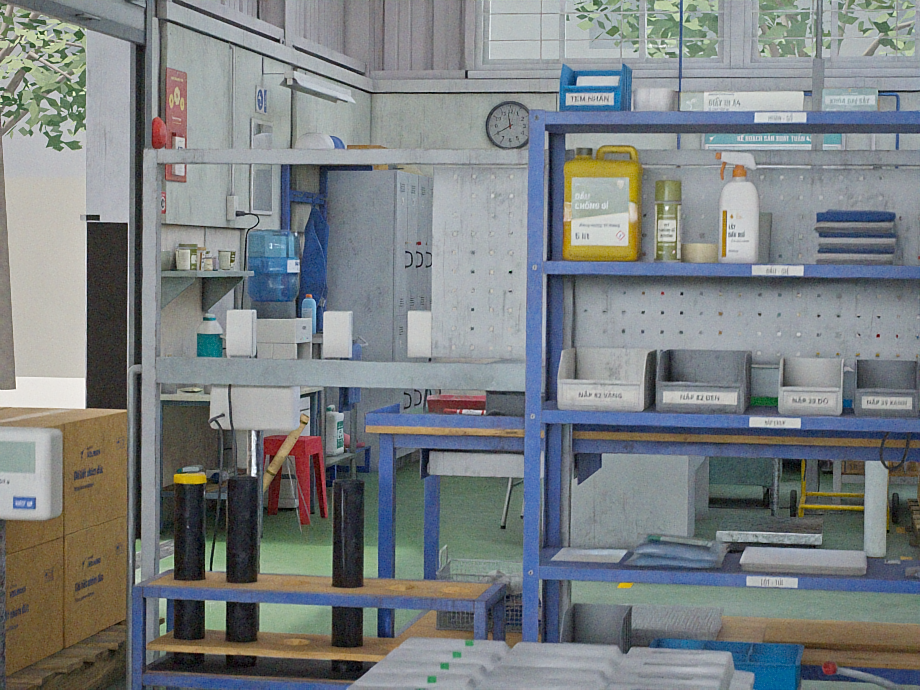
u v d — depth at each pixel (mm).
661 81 13117
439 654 3333
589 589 7952
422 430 5487
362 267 12310
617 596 7792
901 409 4882
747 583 4909
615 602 7653
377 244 12287
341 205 12320
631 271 4933
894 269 4817
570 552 5244
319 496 10084
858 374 5128
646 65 13240
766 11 13087
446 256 5441
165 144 9516
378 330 12306
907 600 7771
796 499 10284
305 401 10494
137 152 9165
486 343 5430
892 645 5482
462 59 13571
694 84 13078
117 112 9145
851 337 5251
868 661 5344
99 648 5834
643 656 3340
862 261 4933
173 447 9814
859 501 11045
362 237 12303
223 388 5628
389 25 13655
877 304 5236
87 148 9178
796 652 5194
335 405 12374
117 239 9168
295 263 10398
